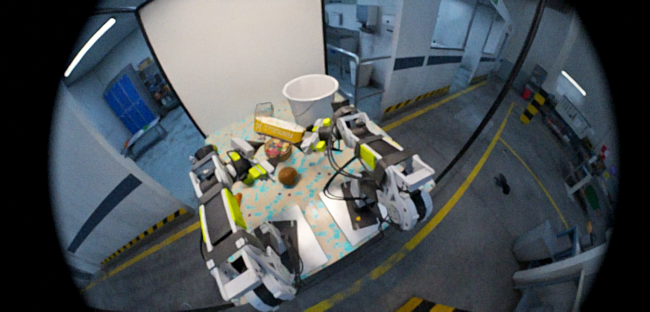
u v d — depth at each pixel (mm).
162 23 309
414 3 996
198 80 663
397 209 286
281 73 957
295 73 1012
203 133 895
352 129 429
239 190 698
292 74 1006
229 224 212
